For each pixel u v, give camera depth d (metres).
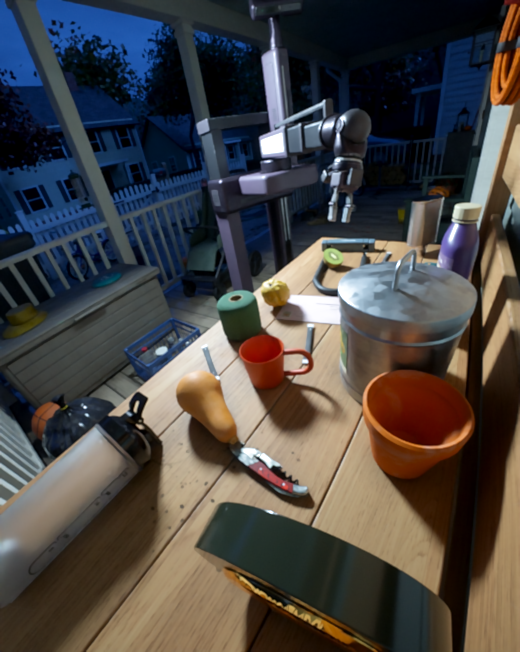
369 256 0.760
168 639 0.199
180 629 0.203
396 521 0.242
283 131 0.845
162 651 0.193
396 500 0.257
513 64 0.371
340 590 0.109
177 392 0.368
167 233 5.572
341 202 5.205
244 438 0.353
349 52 4.517
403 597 0.111
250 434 0.357
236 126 1.178
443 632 0.112
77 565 0.253
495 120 1.231
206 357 0.499
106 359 1.799
